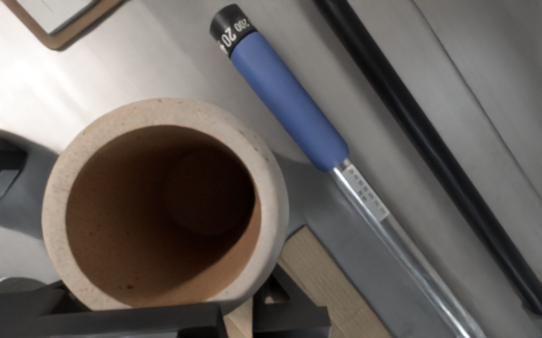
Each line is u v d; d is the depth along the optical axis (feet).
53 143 0.571
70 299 0.280
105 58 0.584
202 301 0.283
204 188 0.588
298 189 0.657
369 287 0.690
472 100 0.728
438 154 0.640
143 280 0.324
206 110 0.284
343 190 0.611
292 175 0.654
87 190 0.289
